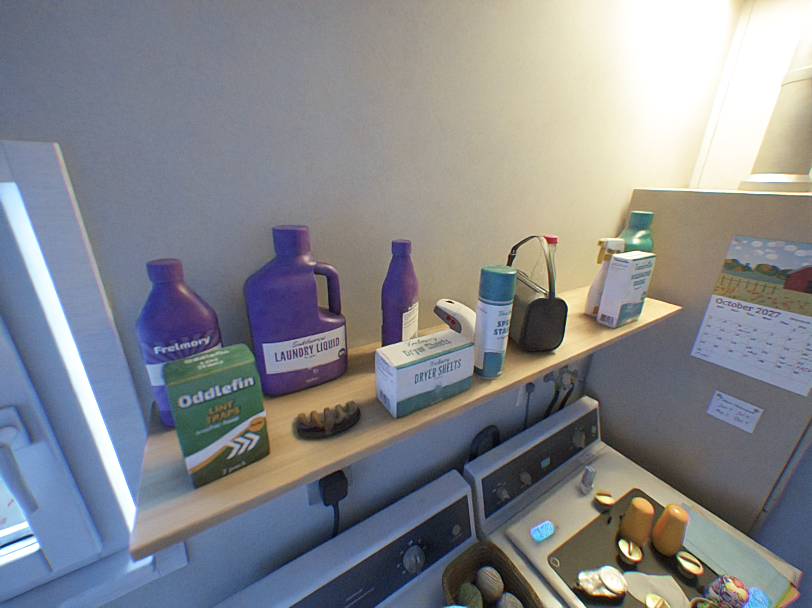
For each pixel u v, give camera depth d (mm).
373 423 512
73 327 462
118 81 419
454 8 629
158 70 435
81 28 389
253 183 534
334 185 606
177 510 373
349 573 749
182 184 485
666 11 986
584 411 1269
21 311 452
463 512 929
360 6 541
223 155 502
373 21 559
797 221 851
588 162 1002
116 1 398
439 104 672
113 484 585
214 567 714
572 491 1089
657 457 1235
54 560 546
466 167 758
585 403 1307
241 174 522
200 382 365
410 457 965
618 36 904
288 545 811
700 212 1012
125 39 411
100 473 564
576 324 888
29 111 387
